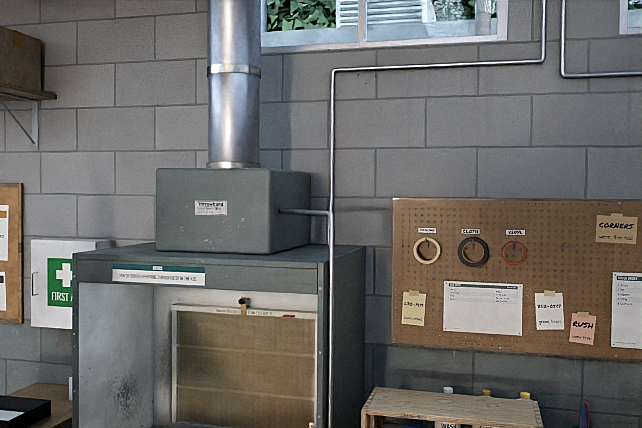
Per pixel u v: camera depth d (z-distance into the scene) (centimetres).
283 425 247.7
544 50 240.4
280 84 269.8
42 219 302.1
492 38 253.7
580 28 238.7
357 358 246.7
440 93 252.6
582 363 241.3
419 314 254.5
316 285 194.9
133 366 252.4
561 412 243.7
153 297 266.5
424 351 256.7
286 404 247.2
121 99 289.6
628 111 235.1
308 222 259.5
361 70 259.2
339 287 215.0
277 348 247.6
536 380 245.8
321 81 265.1
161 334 266.0
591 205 237.0
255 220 215.6
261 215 215.0
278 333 247.4
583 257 240.3
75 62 295.4
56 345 301.7
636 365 236.4
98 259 214.5
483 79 248.3
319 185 266.4
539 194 243.9
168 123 283.8
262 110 272.2
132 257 211.1
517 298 244.0
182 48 281.2
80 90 295.1
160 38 283.9
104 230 293.5
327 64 264.3
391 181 258.5
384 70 258.2
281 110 270.0
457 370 253.5
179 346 258.5
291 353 246.2
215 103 230.2
